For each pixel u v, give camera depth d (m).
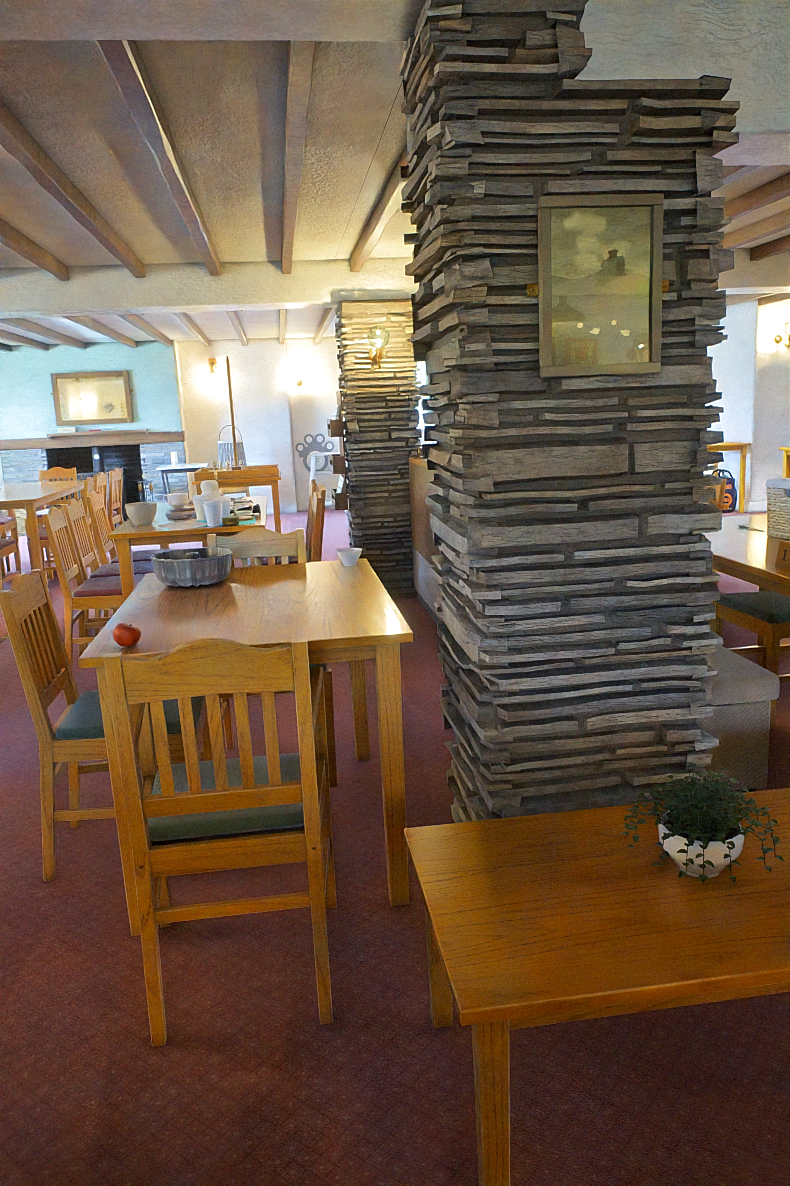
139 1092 1.680
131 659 1.628
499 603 1.853
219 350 10.825
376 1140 1.544
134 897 2.168
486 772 1.973
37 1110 1.647
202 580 2.747
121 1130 1.592
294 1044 1.788
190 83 2.489
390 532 5.840
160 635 2.173
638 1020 1.809
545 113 1.682
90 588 4.386
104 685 2.048
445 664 2.307
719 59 2.037
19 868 2.552
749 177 3.889
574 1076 1.668
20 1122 1.621
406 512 5.815
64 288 5.315
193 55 2.301
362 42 2.272
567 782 1.967
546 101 1.658
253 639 2.092
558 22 1.667
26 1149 1.559
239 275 5.431
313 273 5.489
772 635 3.250
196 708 2.523
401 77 2.519
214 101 2.639
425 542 5.246
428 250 1.858
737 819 1.529
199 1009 1.908
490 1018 1.251
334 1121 1.589
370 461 5.717
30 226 4.192
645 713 1.966
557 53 1.647
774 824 1.573
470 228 1.709
